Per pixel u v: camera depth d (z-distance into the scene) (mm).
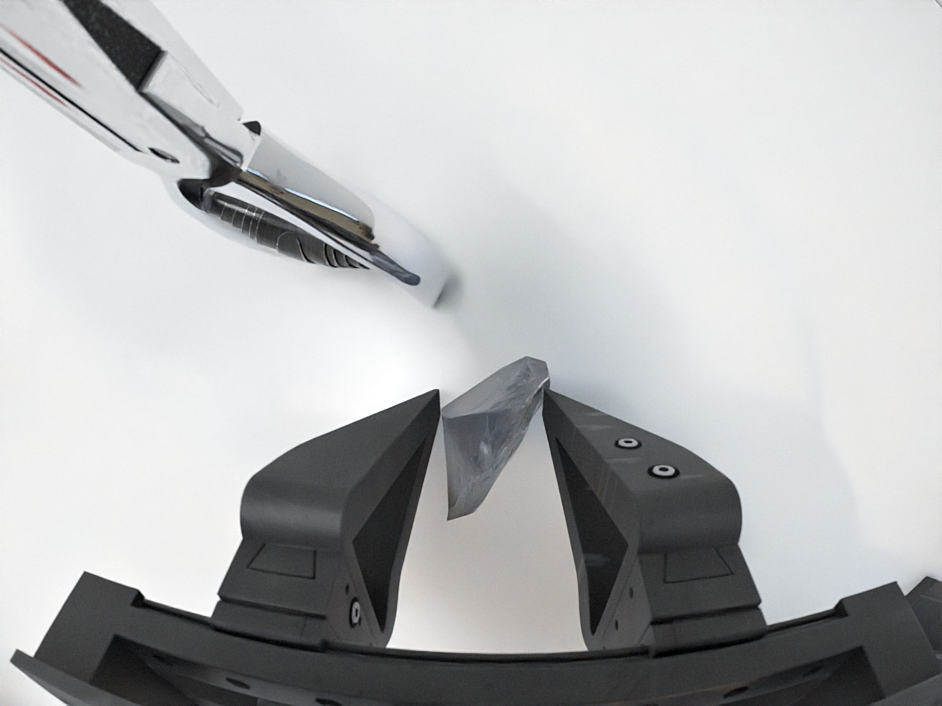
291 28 171
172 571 156
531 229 161
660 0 168
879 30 166
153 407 160
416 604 153
